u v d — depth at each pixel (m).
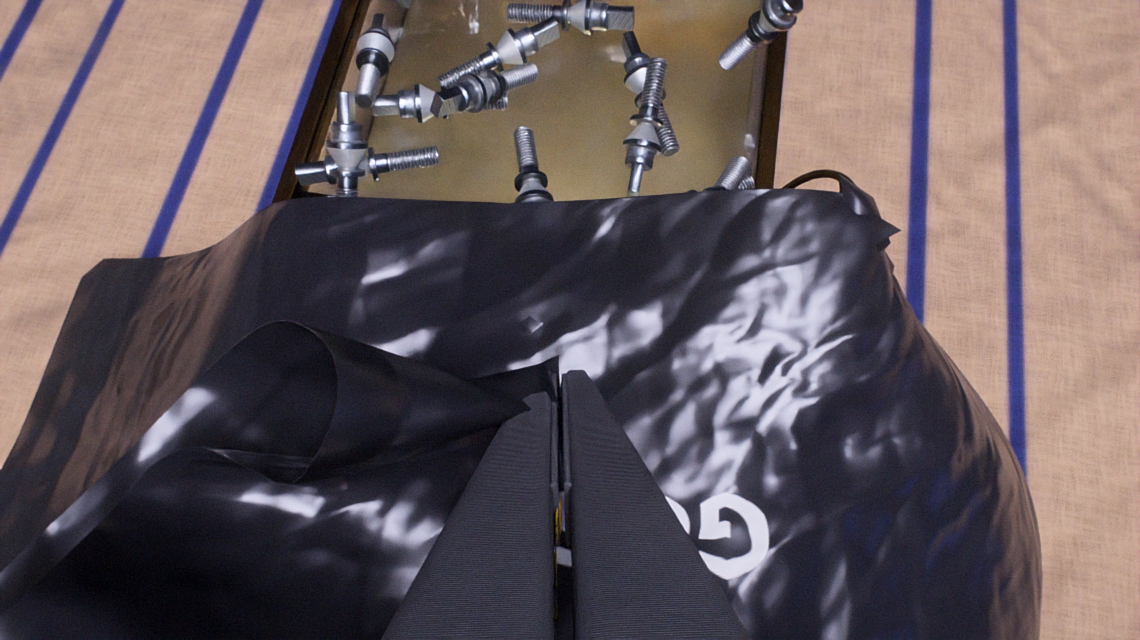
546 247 0.197
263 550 0.160
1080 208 0.276
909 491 0.180
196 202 0.279
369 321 0.194
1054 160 0.283
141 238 0.274
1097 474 0.243
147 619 0.129
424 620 0.104
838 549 0.175
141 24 0.308
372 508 0.171
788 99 0.293
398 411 0.132
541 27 0.233
